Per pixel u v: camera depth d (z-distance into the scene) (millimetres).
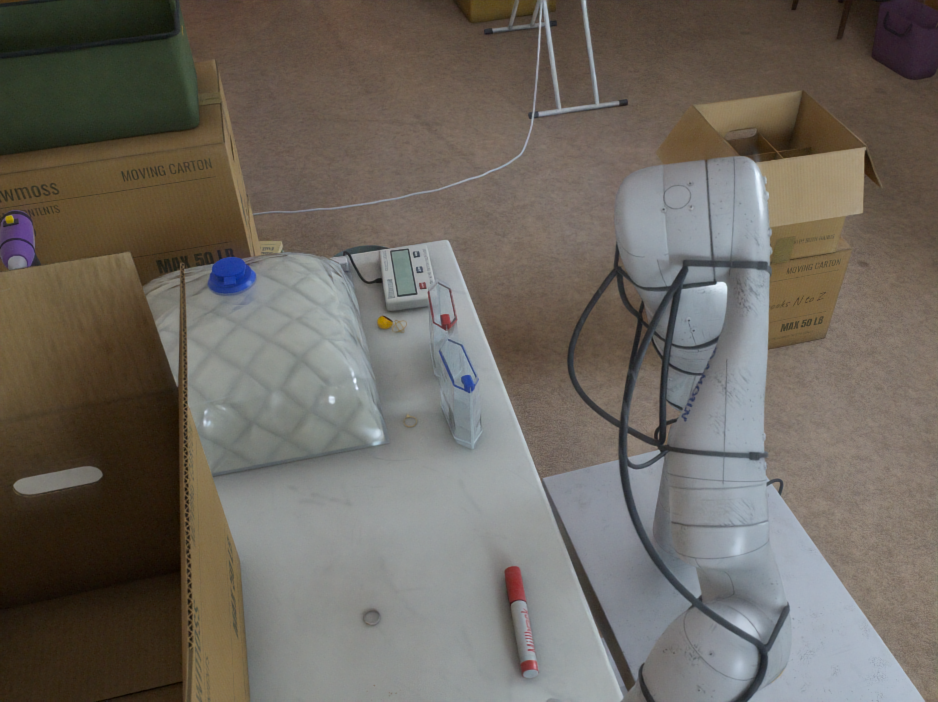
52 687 990
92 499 987
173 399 924
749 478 637
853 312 2585
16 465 929
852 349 2468
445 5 4413
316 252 2886
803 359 2444
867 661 1098
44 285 845
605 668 996
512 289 2712
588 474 1332
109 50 1474
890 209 2971
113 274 854
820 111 2242
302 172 3262
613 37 4068
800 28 4080
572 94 3659
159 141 1566
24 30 1632
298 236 2957
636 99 3610
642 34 4083
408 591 1077
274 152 3377
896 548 1981
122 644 1026
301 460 1238
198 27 4299
